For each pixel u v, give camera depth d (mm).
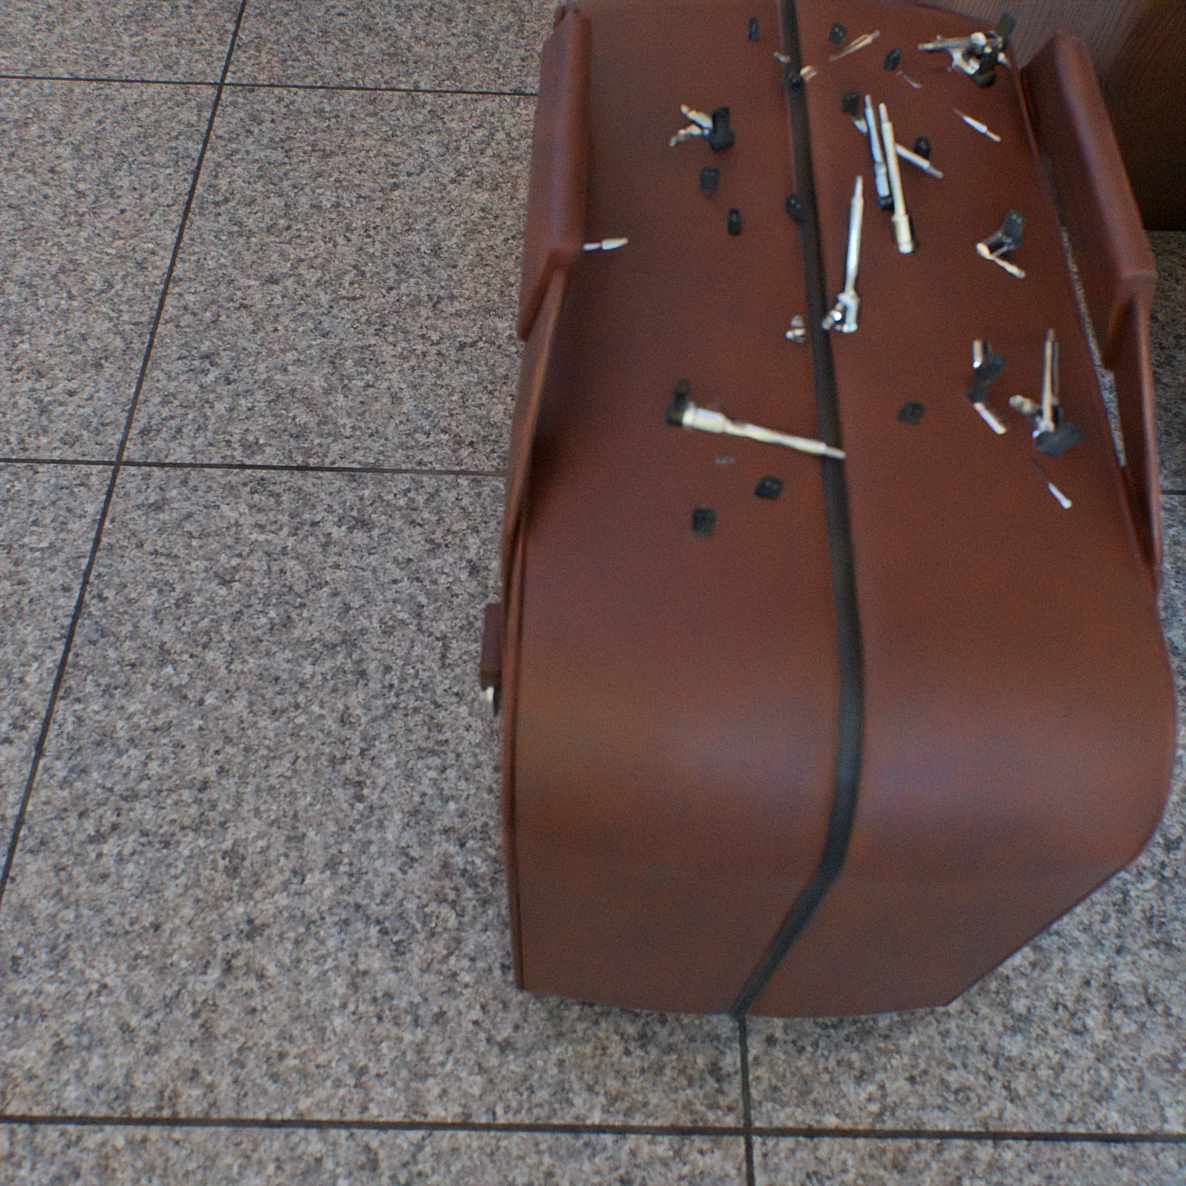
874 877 314
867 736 295
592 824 307
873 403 340
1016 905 342
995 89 428
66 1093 465
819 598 305
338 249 714
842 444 333
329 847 520
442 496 621
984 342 356
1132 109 669
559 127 338
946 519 320
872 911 338
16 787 530
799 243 375
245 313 684
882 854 306
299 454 632
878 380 345
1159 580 322
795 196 378
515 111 787
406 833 524
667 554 313
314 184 743
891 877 314
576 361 353
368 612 583
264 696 557
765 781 296
